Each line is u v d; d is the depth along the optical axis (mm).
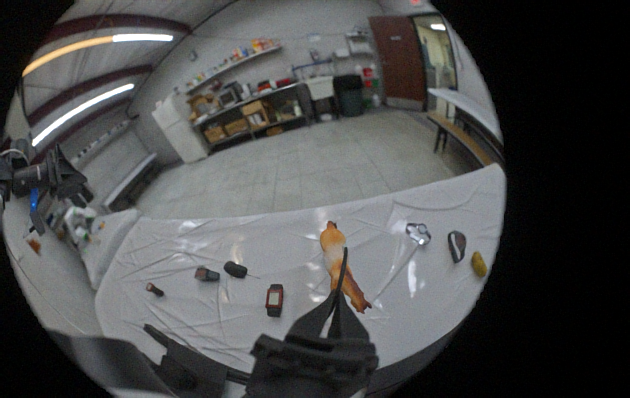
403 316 115
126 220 1077
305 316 76
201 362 166
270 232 451
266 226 471
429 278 128
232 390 107
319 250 345
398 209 297
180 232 621
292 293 289
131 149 4152
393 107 2010
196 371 142
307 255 350
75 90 1024
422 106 1406
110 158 3390
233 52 2270
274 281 330
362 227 330
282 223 453
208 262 449
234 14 1767
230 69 2692
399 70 1378
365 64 1922
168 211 2375
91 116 2230
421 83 1140
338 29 1596
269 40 1947
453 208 166
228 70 2712
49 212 1311
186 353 187
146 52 1942
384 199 337
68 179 155
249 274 371
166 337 243
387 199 332
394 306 147
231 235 504
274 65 2495
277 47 2052
